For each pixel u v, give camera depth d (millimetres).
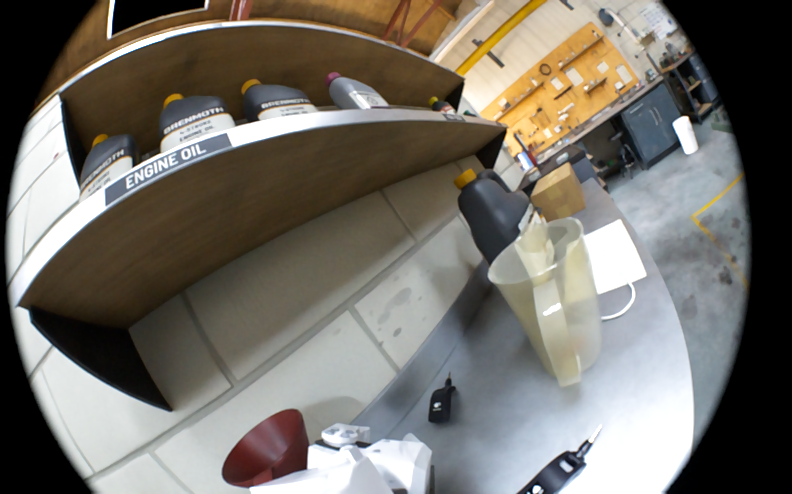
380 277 418
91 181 78
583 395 131
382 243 446
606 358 139
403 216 506
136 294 133
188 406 169
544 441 122
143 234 100
